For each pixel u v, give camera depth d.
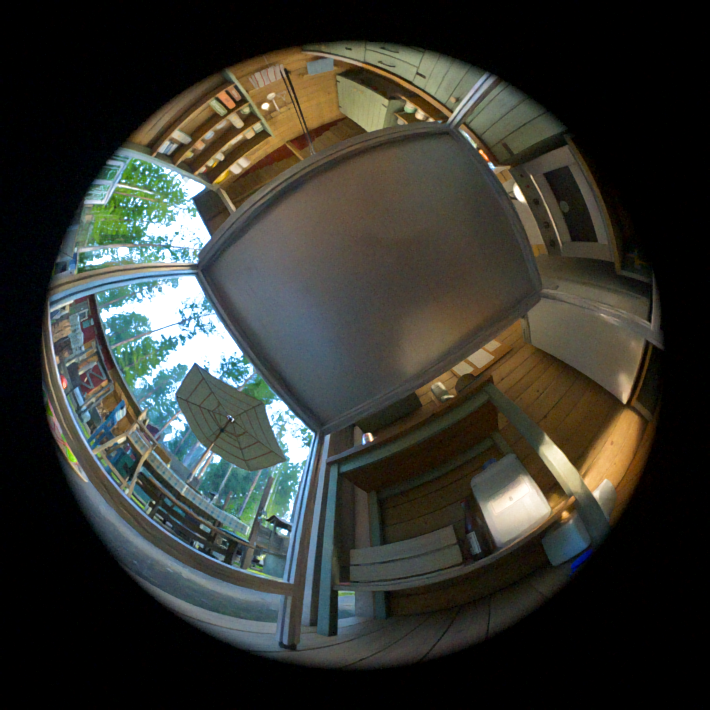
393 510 0.726
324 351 0.600
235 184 1.350
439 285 0.518
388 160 0.356
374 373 0.630
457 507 0.551
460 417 0.584
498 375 1.014
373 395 0.663
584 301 0.234
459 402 0.630
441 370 0.590
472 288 0.516
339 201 0.423
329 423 0.696
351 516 0.783
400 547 0.328
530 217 0.622
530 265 0.443
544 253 0.709
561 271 0.439
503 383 0.935
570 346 0.497
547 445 0.255
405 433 0.681
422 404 1.312
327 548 0.371
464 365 1.323
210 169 0.789
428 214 0.431
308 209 0.431
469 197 0.387
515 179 0.326
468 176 0.349
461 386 0.720
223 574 0.086
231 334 0.536
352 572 0.293
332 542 0.389
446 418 0.621
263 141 0.760
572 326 0.443
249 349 0.556
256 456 2.739
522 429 0.363
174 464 2.293
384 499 0.817
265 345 0.592
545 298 0.440
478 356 1.285
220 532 0.890
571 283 0.353
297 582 0.165
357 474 0.789
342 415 0.683
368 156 0.351
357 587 0.213
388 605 0.219
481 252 0.465
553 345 0.649
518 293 0.507
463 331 0.573
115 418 0.704
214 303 0.502
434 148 0.312
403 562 0.275
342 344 0.592
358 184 0.399
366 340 0.587
